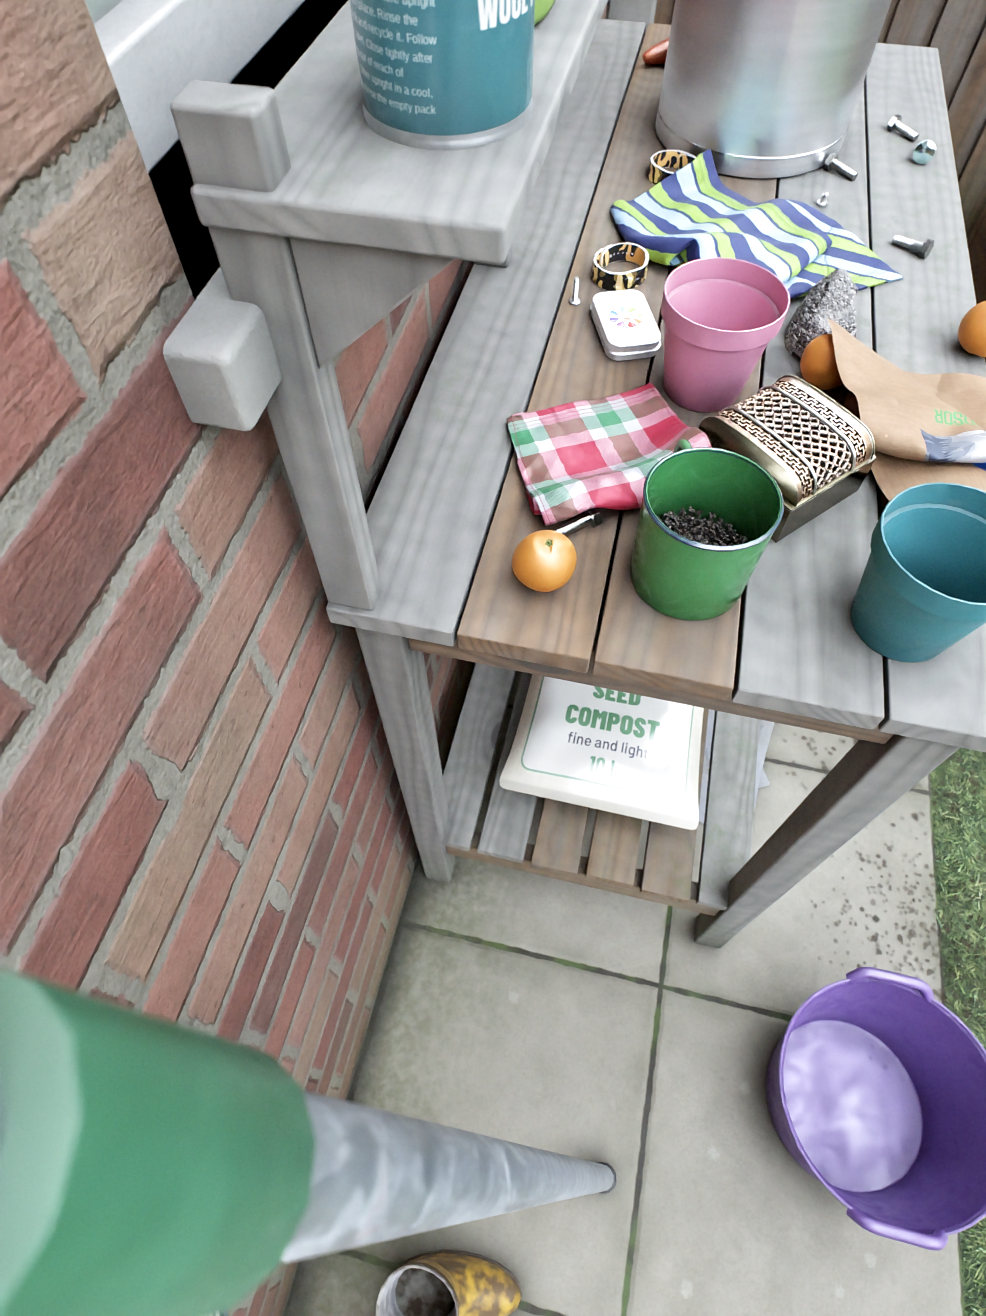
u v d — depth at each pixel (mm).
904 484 673
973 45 1571
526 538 607
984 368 778
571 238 906
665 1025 1232
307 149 367
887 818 1410
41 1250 76
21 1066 86
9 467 302
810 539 662
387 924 1229
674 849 1152
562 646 606
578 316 828
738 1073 1196
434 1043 1221
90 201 317
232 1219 110
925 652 576
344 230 348
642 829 1403
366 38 342
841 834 804
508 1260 1077
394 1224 200
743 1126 1158
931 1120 1139
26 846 355
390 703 795
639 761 1146
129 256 346
